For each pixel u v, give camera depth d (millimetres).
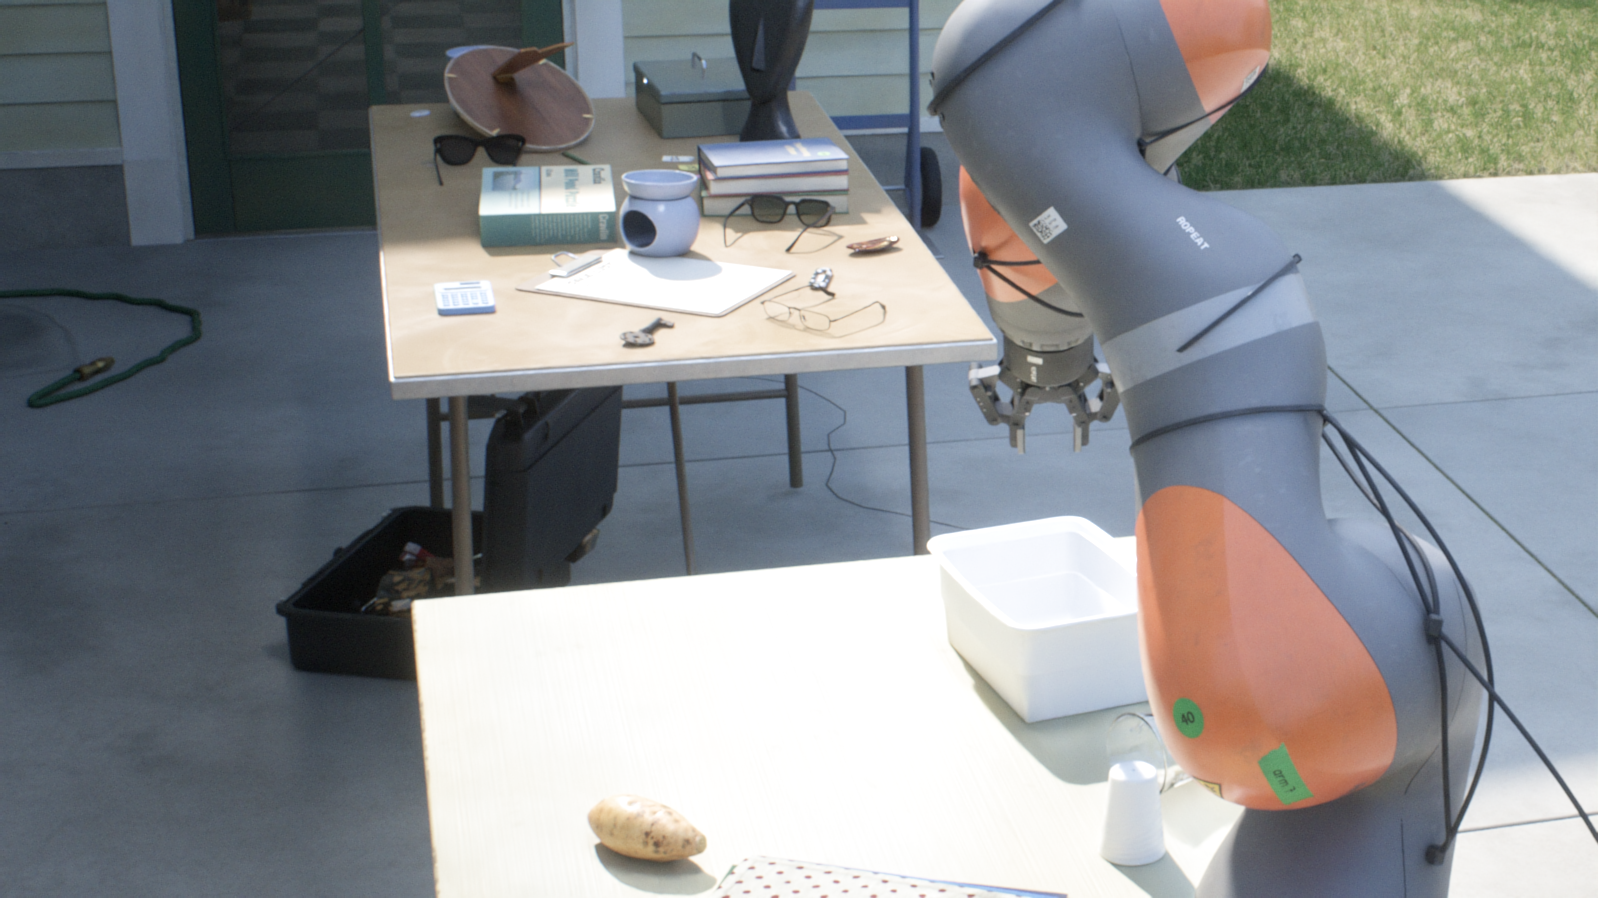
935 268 3852
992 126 1658
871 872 2167
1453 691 1679
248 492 4886
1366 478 1660
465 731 2383
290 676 4172
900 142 6859
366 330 5797
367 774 3877
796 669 2534
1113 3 1660
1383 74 8625
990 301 2146
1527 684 4334
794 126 4330
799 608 2667
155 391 5376
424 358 3386
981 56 1653
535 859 2173
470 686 2469
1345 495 5102
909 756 2374
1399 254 6694
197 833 3692
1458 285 6458
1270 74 8551
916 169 6596
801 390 5544
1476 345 6017
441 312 3553
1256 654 1601
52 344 5623
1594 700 4287
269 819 3739
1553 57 8936
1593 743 4140
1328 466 5247
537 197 3941
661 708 2443
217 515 4777
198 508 4804
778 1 4273
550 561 4221
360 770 3888
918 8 6469
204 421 5225
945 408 5476
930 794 2308
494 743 2363
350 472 5002
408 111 4617
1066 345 2164
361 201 6491
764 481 5048
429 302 3605
